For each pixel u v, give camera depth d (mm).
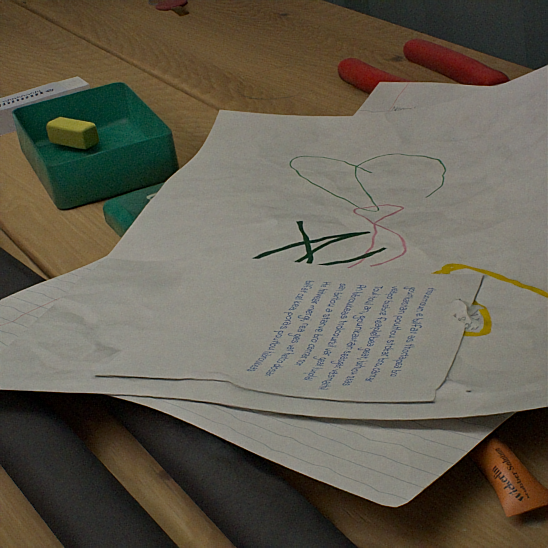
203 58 828
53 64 867
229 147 663
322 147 655
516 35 761
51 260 596
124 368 456
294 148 657
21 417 447
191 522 409
